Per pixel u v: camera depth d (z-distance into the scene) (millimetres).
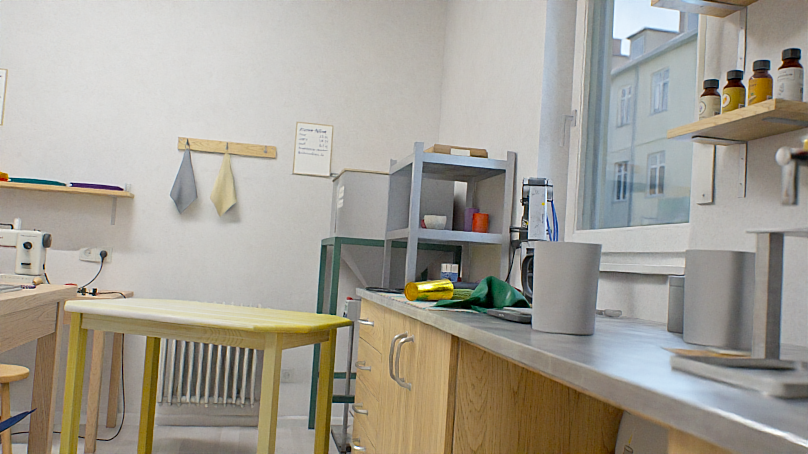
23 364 3761
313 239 4124
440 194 3593
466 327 1320
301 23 4152
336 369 4128
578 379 860
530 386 1513
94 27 3898
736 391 718
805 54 1407
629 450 1434
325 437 2991
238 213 4035
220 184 3956
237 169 4042
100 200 3874
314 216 4130
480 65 3573
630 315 1982
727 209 1606
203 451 3439
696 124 1485
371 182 3516
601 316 1879
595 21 2681
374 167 4219
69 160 3846
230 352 3887
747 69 1574
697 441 657
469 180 3483
